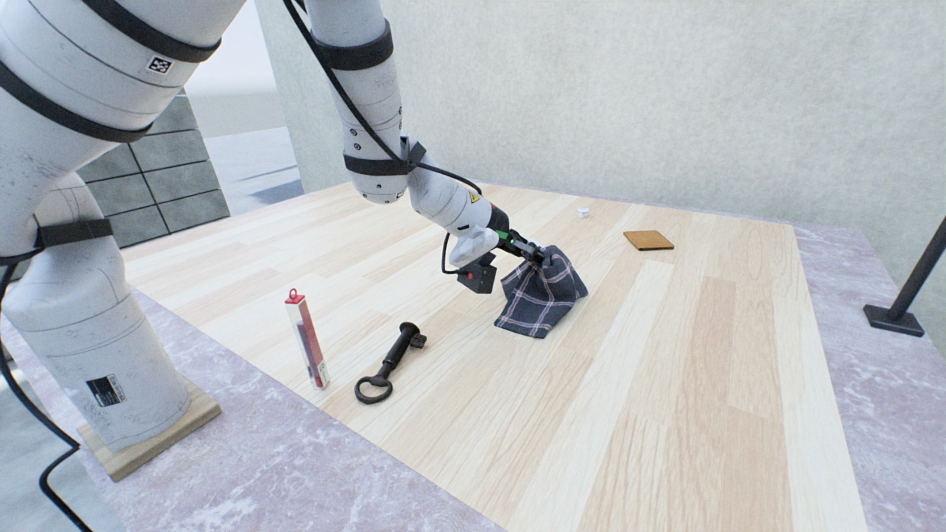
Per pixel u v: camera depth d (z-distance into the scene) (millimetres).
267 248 982
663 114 1170
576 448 436
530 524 366
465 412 488
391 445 449
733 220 1034
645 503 379
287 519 379
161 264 920
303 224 1132
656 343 594
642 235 946
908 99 888
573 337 615
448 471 417
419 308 707
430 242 978
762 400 487
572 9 1185
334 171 2177
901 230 988
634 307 684
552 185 1473
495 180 1606
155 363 443
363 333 645
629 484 397
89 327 380
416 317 681
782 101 1009
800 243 895
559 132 1371
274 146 7949
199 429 481
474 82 1470
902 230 987
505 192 1347
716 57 1045
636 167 1278
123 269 408
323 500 395
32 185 287
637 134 1234
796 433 443
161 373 451
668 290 730
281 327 669
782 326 620
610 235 975
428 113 1650
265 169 5972
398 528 368
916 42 847
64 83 244
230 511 388
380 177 443
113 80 251
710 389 507
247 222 1167
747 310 663
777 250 864
